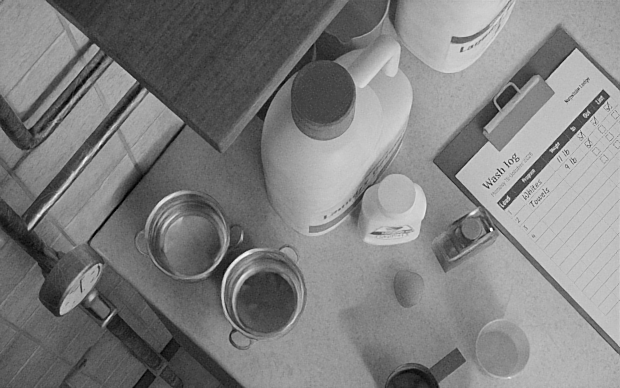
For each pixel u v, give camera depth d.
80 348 1.615
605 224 1.344
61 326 1.471
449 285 1.330
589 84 1.384
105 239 1.339
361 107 1.139
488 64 1.394
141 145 1.293
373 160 1.220
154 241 1.324
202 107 0.778
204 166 1.361
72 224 1.264
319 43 1.337
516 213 1.346
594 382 1.305
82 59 1.018
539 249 1.336
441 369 1.256
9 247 1.147
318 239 1.341
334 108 1.078
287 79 1.248
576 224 1.343
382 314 1.321
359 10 1.409
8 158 1.013
